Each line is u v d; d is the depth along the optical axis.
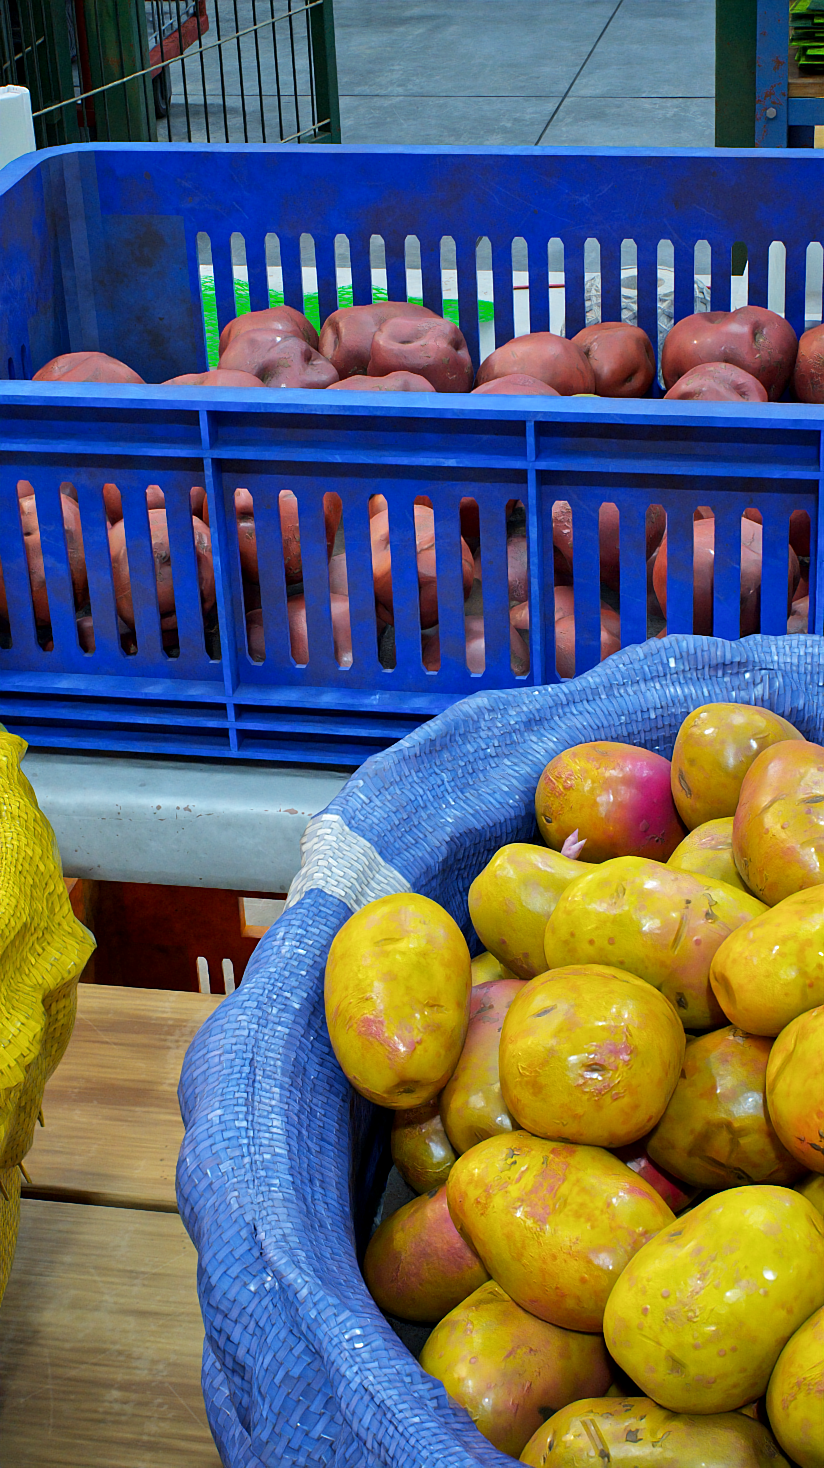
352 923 0.638
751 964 0.588
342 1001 0.625
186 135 4.764
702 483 1.004
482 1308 0.583
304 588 1.063
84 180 1.351
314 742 1.095
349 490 1.037
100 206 1.357
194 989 1.926
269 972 0.641
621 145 4.563
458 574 1.045
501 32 5.339
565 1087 0.574
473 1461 0.523
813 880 0.628
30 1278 0.819
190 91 5.044
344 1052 0.622
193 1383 0.773
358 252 1.340
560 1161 0.576
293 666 1.081
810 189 1.274
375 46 5.288
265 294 1.362
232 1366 0.575
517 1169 0.577
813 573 1.012
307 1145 0.606
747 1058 0.601
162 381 1.398
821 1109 0.562
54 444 1.041
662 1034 0.586
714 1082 0.601
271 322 1.305
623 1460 0.535
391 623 1.098
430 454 1.012
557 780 0.714
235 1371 0.575
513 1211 0.570
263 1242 0.572
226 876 1.094
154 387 1.032
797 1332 0.525
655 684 0.758
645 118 4.709
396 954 0.624
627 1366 0.535
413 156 1.309
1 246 1.284
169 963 1.919
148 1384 0.774
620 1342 0.535
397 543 1.044
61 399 1.030
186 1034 0.933
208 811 1.081
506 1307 0.582
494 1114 0.611
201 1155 0.596
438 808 0.716
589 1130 0.577
